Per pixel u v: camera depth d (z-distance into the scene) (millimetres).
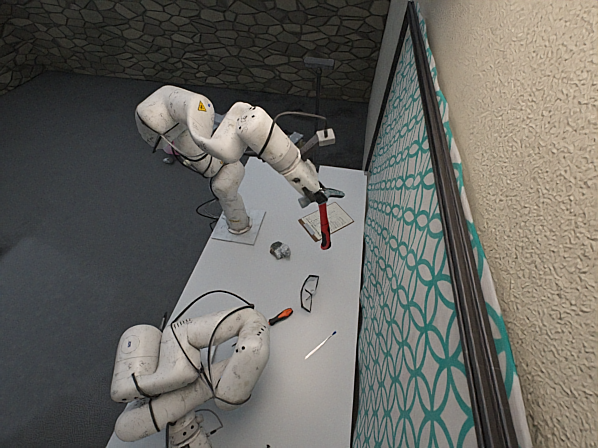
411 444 375
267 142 515
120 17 3189
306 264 1120
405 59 907
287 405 818
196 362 622
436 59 699
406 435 398
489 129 378
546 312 233
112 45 3489
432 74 569
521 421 195
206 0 2876
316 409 812
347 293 1041
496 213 329
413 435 374
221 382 597
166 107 645
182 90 639
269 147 531
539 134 278
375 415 599
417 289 442
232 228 1200
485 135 386
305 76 3324
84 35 3454
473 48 478
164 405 620
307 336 942
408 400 420
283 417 800
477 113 422
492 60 402
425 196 485
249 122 491
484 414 195
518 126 314
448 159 371
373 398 648
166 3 2974
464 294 250
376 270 804
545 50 290
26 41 3690
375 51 2953
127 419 605
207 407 814
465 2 557
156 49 3417
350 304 1014
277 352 910
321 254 1150
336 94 3432
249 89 3612
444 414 303
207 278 1079
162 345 626
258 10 2856
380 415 559
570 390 200
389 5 2618
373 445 560
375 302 785
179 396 642
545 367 225
